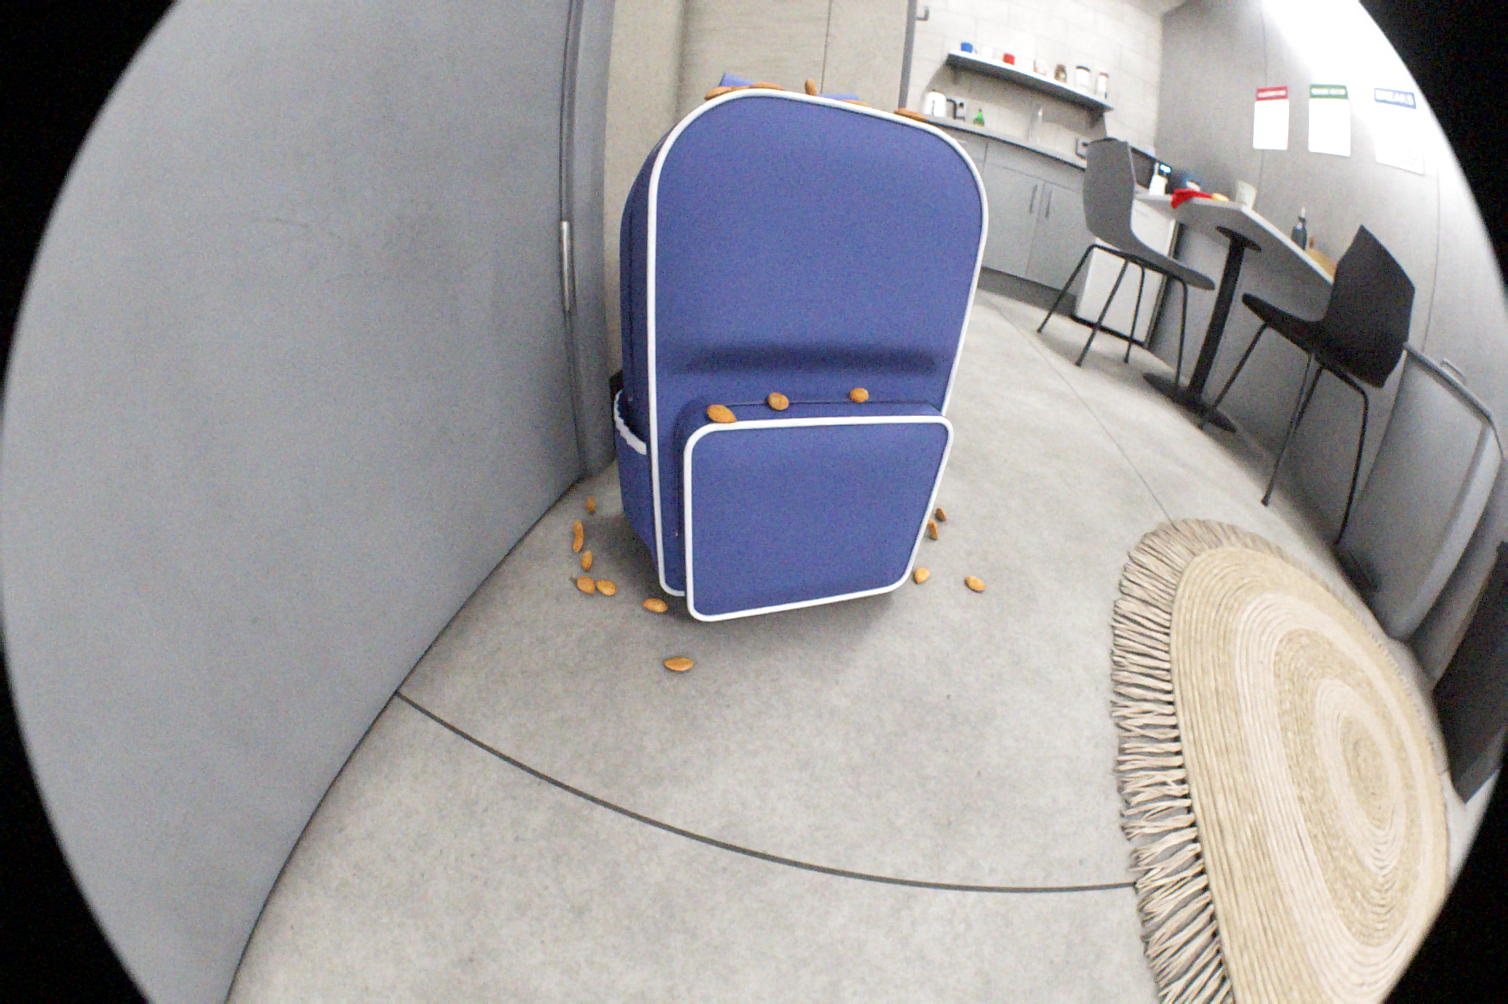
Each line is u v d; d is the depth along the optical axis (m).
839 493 0.347
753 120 0.216
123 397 0.060
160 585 0.095
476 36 0.187
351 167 0.158
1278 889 0.152
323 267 0.171
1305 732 0.273
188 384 0.102
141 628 0.079
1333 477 0.788
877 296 0.295
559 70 0.286
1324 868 0.136
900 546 0.406
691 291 0.269
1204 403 1.363
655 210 0.240
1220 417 1.283
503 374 0.375
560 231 0.386
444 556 0.345
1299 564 0.562
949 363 0.360
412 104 0.176
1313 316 0.824
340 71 0.110
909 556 0.426
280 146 0.103
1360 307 0.392
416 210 0.224
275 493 0.176
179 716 0.098
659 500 0.362
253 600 0.164
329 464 0.216
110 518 0.059
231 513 0.145
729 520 0.336
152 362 0.075
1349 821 0.155
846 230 0.265
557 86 0.295
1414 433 0.306
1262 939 0.123
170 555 0.103
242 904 0.099
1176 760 0.291
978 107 2.085
